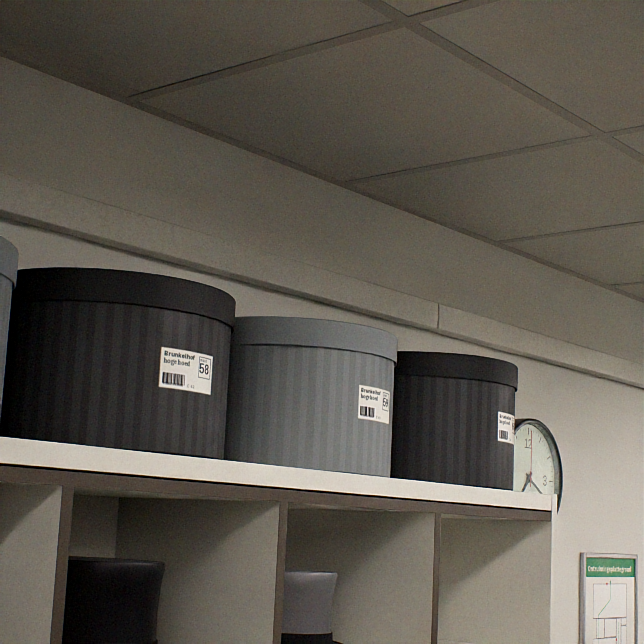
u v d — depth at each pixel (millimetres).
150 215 2185
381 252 2706
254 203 2399
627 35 1778
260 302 2391
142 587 1701
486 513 2246
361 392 2001
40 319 1667
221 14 1771
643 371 3578
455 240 2937
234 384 1977
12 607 1541
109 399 1640
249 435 1951
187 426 1694
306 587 1991
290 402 1951
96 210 2039
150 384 1663
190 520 1932
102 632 1670
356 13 1746
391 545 2170
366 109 2139
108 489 1595
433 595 2099
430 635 2088
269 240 2424
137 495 1857
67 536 1516
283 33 1829
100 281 1659
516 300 3134
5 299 1527
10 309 1698
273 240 2434
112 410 1639
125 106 2159
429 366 2266
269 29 1816
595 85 1977
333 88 2045
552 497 2432
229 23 1802
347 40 1838
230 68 1972
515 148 2312
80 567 1679
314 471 1884
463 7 1705
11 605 1543
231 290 2331
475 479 2259
